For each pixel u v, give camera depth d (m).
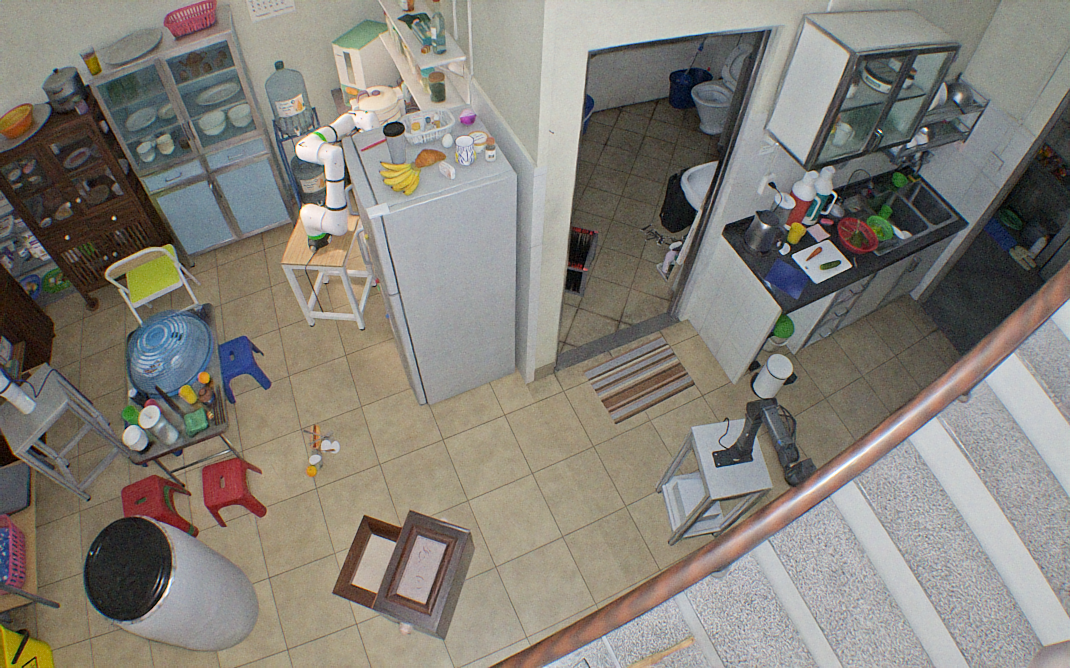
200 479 3.048
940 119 2.732
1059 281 0.804
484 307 2.865
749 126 2.563
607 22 1.788
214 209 3.693
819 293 2.922
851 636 1.400
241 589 2.428
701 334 3.742
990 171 3.081
